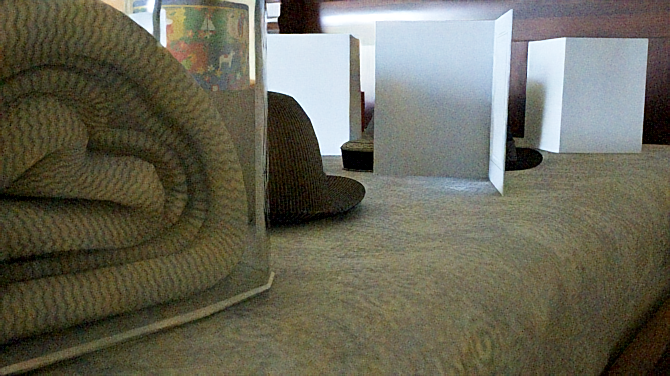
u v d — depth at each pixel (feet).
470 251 1.705
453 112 3.085
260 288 1.363
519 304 1.563
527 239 1.899
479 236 1.887
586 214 2.332
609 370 2.283
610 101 4.220
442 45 3.044
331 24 6.409
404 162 3.156
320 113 3.999
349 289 1.390
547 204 2.383
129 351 1.102
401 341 1.237
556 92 4.250
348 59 3.938
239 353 1.066
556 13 5.268
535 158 3.624
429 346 1.280
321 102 3.990
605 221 2.361
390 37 3.070
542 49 4.429
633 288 2.367
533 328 1.548
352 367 1.122
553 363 1.816
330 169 3.372
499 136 2.769
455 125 3.092
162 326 1.163
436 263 1.588
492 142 2.975
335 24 6.384
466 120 3.082
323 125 4.007
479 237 1.871
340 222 2.118
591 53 4.168
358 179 3.028
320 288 1.409
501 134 2.711
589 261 2.049
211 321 1.225
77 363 1.055
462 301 1.439
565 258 1.922
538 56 4.487
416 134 3.125
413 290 1.409
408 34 3.054
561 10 5.244
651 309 3.112
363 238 1.905
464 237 1.889
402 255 1.676
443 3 5.763
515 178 3.111
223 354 1.059
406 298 1.369
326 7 6.414
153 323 1.160
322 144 4.024
